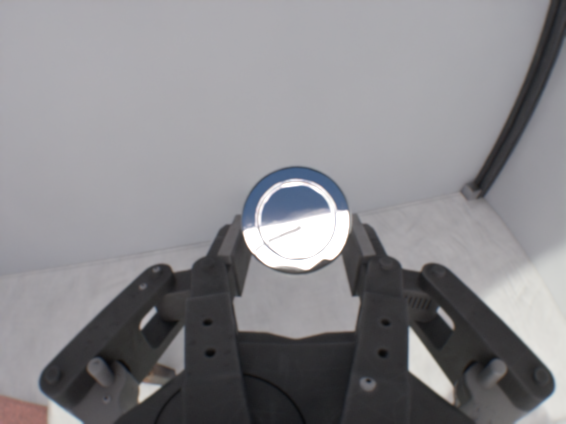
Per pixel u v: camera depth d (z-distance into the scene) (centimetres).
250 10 22.8
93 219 39.9
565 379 24.8
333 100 34.2
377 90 34.0
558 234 36.1
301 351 5.5
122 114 28.0
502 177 51.3
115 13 18.5
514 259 45.4
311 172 10.3
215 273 8.0
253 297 44.1
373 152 43.5
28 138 24.6
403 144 43.4
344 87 32.8
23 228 35.7
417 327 7.8
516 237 49.0
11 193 29.4
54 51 18.5
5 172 26.2
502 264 45.0
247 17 23.3
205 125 32.9
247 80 29.4
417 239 51.1
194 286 7.4
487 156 51.6
